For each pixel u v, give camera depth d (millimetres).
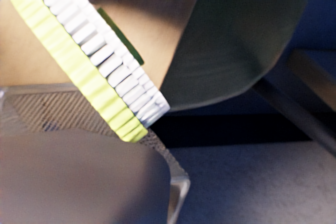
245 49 988
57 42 320
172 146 1668
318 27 1838
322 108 2031
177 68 949
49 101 498
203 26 929
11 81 499
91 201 92
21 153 110
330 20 1845
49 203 89
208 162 1677
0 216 84
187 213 1507
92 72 318
